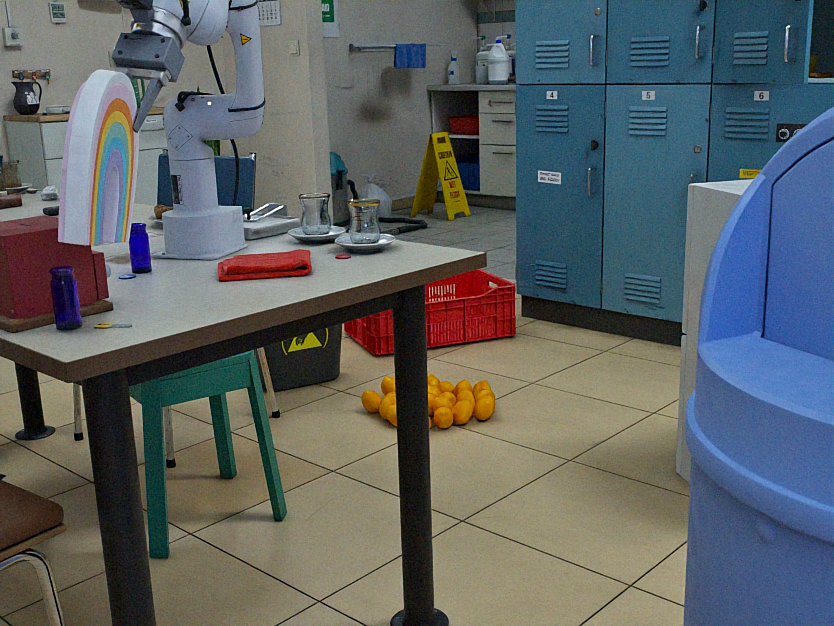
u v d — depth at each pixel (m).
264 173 5.733
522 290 4.007
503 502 2.393
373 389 3.241
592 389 3.176
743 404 0.762
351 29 6.477
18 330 1.276
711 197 2.242
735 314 0.877
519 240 3.962
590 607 1.928
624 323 3.748
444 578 2.052
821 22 3.402
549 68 3.687
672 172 3.431
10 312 1.295
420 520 1.802
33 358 1.195
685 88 3.330
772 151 3.171
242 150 5.829
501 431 2.845
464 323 3.692
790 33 2.917
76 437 2.871
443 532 2.251
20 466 2.701
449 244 5.709
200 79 5.668
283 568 2.113
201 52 5.644
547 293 3.922
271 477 2.300
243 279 1.540
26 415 2.897
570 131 3.683
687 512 2.312
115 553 1.327
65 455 2.767
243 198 2.808
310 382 3.289
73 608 1.981
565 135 3.702
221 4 1.403
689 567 0.905
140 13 1.313
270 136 5.622
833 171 0.786
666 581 2.014
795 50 2.908
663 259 3.530
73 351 1.182
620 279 3.673
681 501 2.369
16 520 1.320
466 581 2.038
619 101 3.514
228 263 1.613
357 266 1.618
